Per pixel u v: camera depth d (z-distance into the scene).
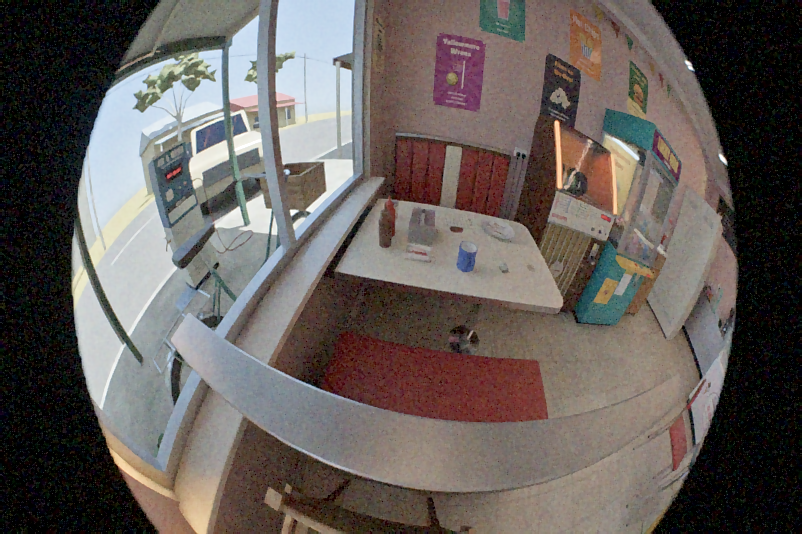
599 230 1.160
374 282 0.843
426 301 1.787
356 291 1.609
